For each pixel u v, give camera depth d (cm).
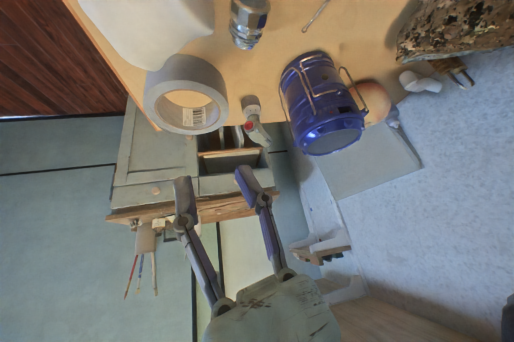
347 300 58.2
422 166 39.8
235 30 17.1
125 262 85.9
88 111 117.0
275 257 10.1
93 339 73.5
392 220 49.1
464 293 35.1
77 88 100.9
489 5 14.7
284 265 9.9
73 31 76.7
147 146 80.9
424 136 39.2
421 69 30.8
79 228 89.6
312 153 24.7
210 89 21.2
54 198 94.0
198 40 20.2
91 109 116.0
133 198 70.4
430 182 38.9
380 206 52.5
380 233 53.5
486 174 30.5
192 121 28.3
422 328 38.5
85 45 82.2
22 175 96.9
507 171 28.2
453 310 37.2
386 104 28.0
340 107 19.7
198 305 84.7
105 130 114.3
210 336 6.5
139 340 75.0
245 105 28.6
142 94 25.5
